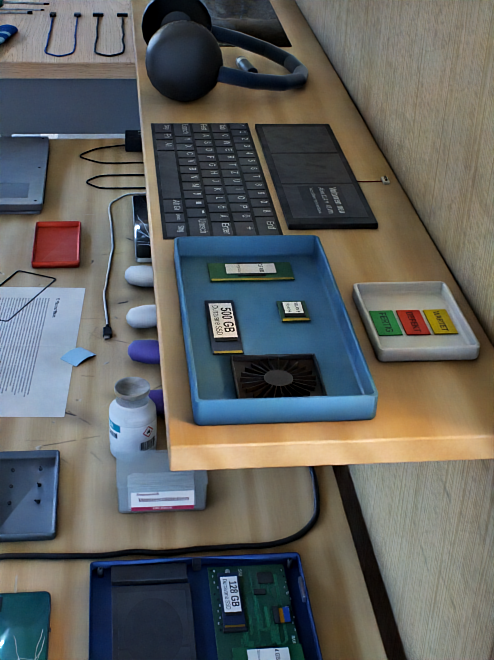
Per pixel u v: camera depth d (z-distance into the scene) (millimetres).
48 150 2156
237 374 765
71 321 1614
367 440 714
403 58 1058
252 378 755
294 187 1043
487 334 837
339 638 1104
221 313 833
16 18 2462
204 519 1250
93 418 1409
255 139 1162
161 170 1077
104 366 1515
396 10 1079
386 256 940
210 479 1312
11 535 1200
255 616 1109
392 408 745
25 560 1182
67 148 2188
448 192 926
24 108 2285
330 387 758
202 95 1251
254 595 1135
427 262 933
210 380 760
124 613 1101
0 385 1465
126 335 1587
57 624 1105
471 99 861
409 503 1075
